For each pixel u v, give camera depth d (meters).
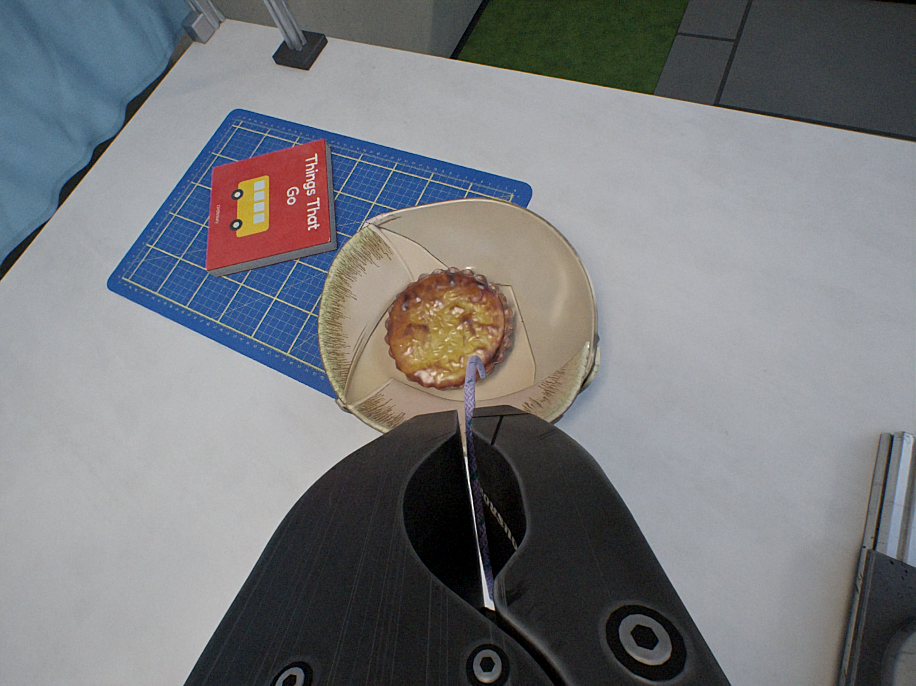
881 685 0.243
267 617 0.054
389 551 0.062
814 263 0.359
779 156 0.399
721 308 0.359
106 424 0.420
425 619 0.051
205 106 0.563
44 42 0.487
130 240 0.501
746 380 0.336
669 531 0.310
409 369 0.346
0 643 0.363
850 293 0.346
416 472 0.085
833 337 0.336
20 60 0.467
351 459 0.095
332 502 0.077
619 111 0.447
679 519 0.311
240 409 0.401
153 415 0.415
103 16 0.523
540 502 0.068
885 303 0.339
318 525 0.070
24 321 0.485
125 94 0.586
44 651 0.354
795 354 0.337
